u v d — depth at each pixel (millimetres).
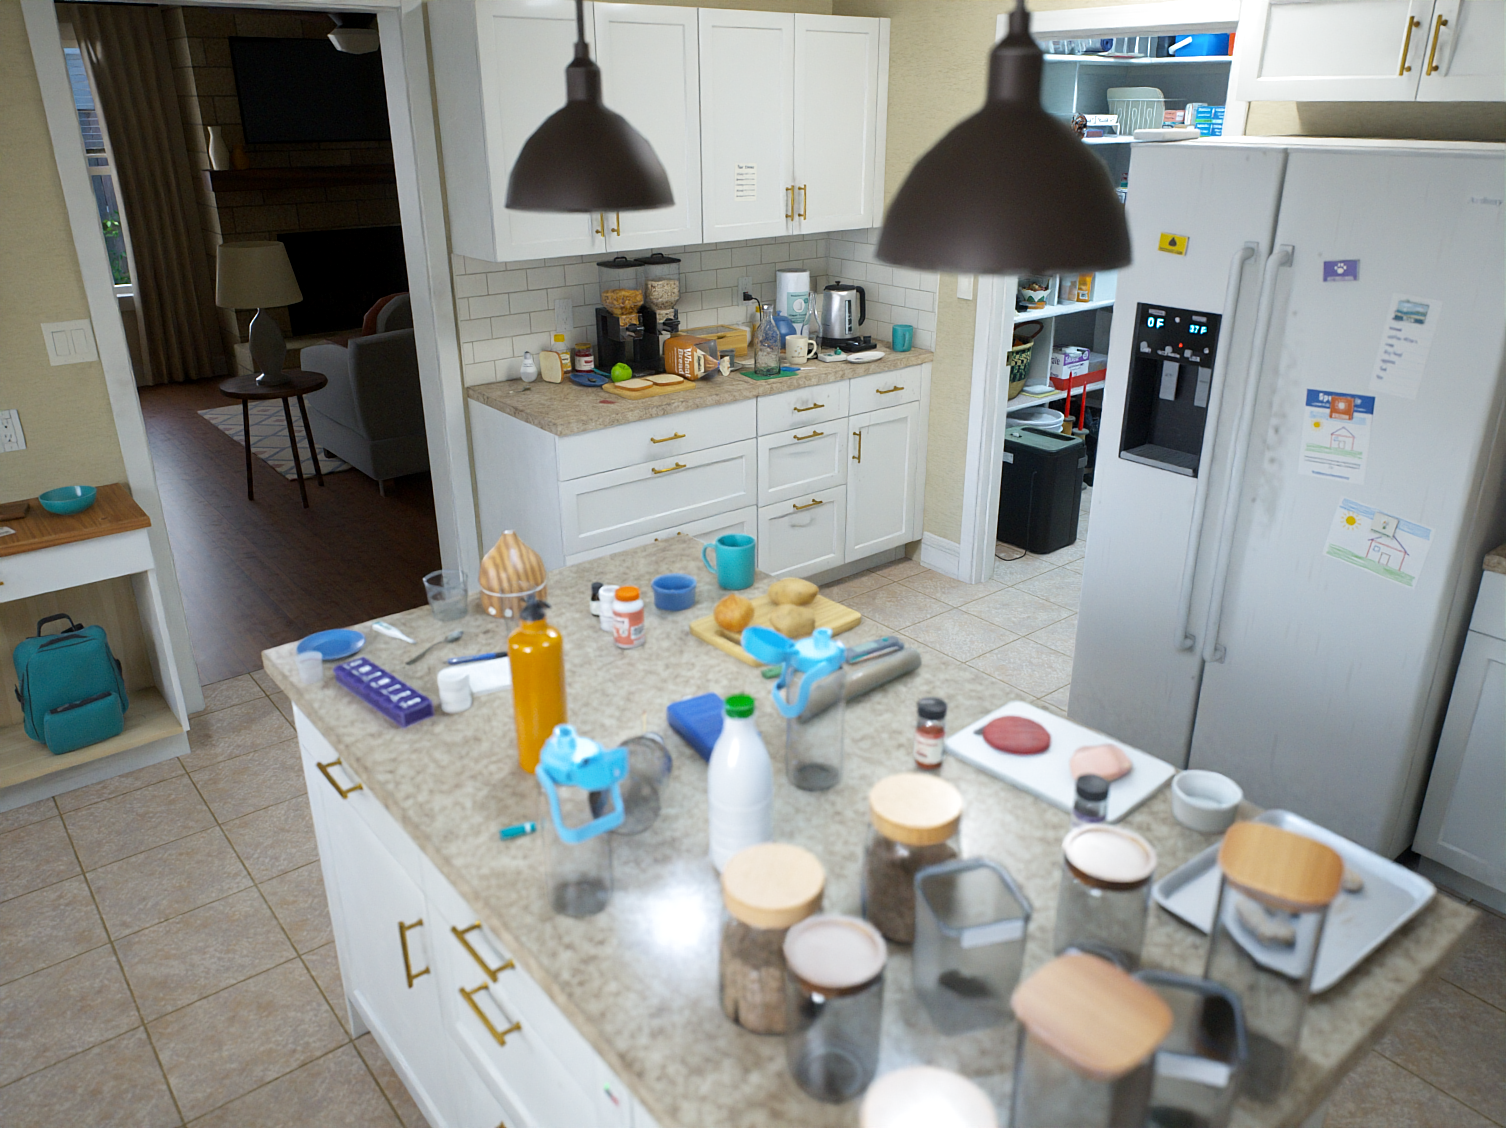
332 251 8314
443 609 2219
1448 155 2227
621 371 3933
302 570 4755
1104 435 3009
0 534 2918
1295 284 2521
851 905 1403
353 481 5862
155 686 3543
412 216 3704
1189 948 1331
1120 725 3201
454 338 3840
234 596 4507
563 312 4076
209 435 6668
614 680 1947
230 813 3137
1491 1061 2323
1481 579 2578
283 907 2771
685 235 3943
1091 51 4995
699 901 1410
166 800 3195
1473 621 2548
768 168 4092
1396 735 2588
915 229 1064
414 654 2039
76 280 3109
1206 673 2941
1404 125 2982
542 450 3599
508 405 3712
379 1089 2263
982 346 4253
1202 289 2695
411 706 1864
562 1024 1380
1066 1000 912
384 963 2053
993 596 4496
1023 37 1052
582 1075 1368
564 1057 1403
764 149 4057
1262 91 2926
